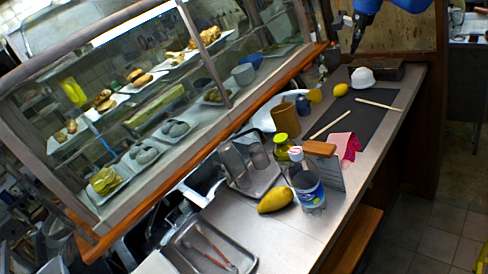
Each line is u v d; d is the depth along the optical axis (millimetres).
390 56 1107
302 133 973
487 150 1547
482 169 1464
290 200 699
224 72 3228
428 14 899
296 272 560
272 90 967
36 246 1557
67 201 573
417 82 940
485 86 1273
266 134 1114
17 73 459
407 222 1442
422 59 1014
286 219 688
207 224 774
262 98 943
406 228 1416
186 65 743
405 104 867
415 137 1303
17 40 1536
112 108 662
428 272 1176
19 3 1685
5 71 1725
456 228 1277
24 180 497
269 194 705
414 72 1001
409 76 993
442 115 1127
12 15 1672
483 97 1318
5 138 465
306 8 3733
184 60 786
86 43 568
